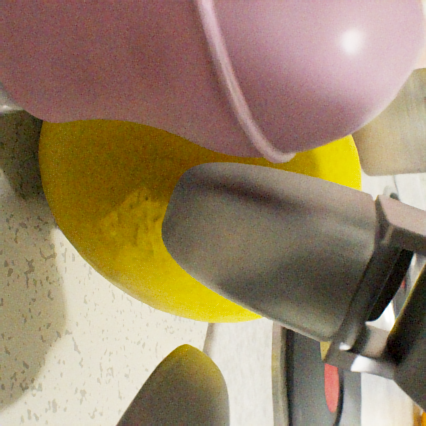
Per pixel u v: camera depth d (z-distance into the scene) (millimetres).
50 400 162
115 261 143
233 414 271
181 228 111
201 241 109
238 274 109
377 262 105
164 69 78
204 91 78
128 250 139
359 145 524
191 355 111
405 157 526
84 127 139
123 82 86
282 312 109
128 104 90
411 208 115
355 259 105
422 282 112
